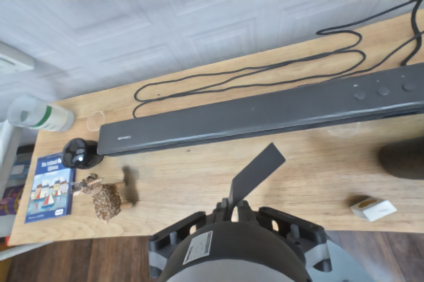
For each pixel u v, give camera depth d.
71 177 0.523
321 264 0.114
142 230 0.441
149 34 0.451
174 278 0.059
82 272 1.095
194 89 0.506
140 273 1.009
